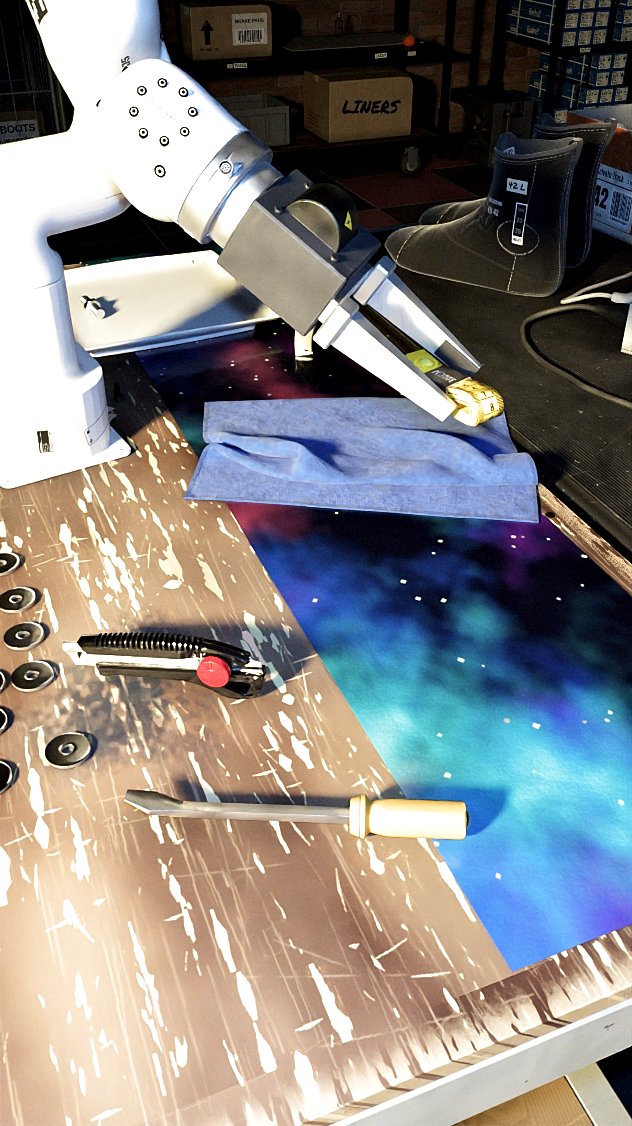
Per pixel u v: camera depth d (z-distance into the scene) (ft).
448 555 2.730
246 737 2.174
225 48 13.648
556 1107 3.430
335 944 1.762
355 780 2.073
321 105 14.892
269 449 3.109
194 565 2.699
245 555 2.737
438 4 16.402
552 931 1.778
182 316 4.025
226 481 3.041
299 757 2.126
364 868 1.893
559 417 3.473
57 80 12.422
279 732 2.186
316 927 1.789
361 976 1.711
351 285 2.185
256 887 1.859
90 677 2.333
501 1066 1.661
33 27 13.415
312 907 1.823
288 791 2.049
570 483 3.113
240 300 4.163
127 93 2.048
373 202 14.471
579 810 2.003
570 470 3.175
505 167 4.134
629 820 1.982
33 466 3.059
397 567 2.685
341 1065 1.586
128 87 2.050
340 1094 1.549
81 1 2.024
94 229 13.449
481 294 4.441
